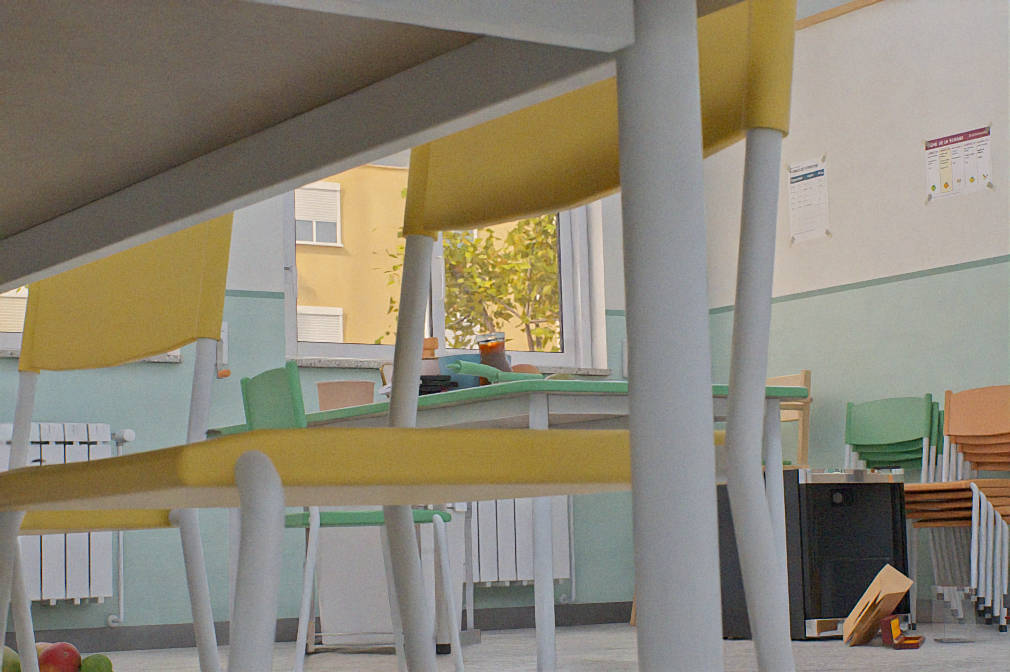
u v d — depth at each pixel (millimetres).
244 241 6896
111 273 2117
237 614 859
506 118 1277
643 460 921
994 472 6576
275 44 1071
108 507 1149
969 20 6740
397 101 1140
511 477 965
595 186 1171
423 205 1353
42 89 1156
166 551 6611
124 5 987
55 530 1895
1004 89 6599
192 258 1993
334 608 5860
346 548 5860
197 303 1970
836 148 7262
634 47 940
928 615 6784
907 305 6935
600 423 5077
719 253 7795
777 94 1039
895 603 5541
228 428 5249
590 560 7571
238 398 6819
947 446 6468
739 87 1065
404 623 1321
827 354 7263
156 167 1396
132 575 6536
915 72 6943
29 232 1630
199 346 1943
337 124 1198
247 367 6850
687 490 913
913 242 6922
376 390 7127
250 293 6887
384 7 861
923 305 6871
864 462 7084
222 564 6719
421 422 4560
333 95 1193
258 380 4248
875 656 4941
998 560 6006
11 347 6536
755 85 1042
